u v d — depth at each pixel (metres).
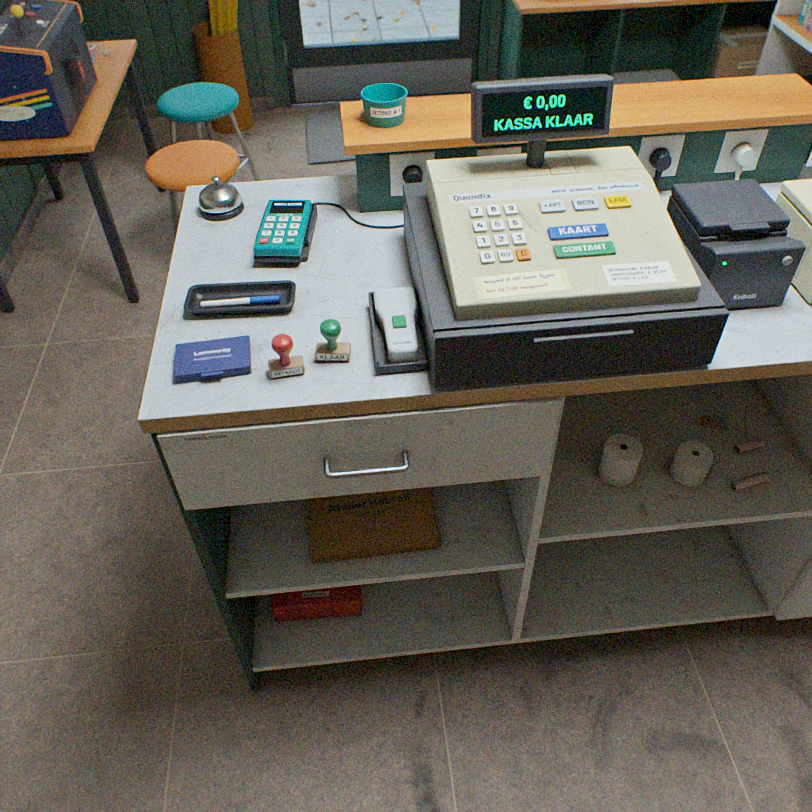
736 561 1.787
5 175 2.935
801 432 1.505
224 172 2.491
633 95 1.405
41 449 2.236
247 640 1.593
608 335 1.004
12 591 1.892
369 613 1.709
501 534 1.483
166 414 1.039
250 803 1.528
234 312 1.187
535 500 1.295
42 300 2.767
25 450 2.234
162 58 3.686
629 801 1.516
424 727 1.629
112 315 2.694
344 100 3.931
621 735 1.609
